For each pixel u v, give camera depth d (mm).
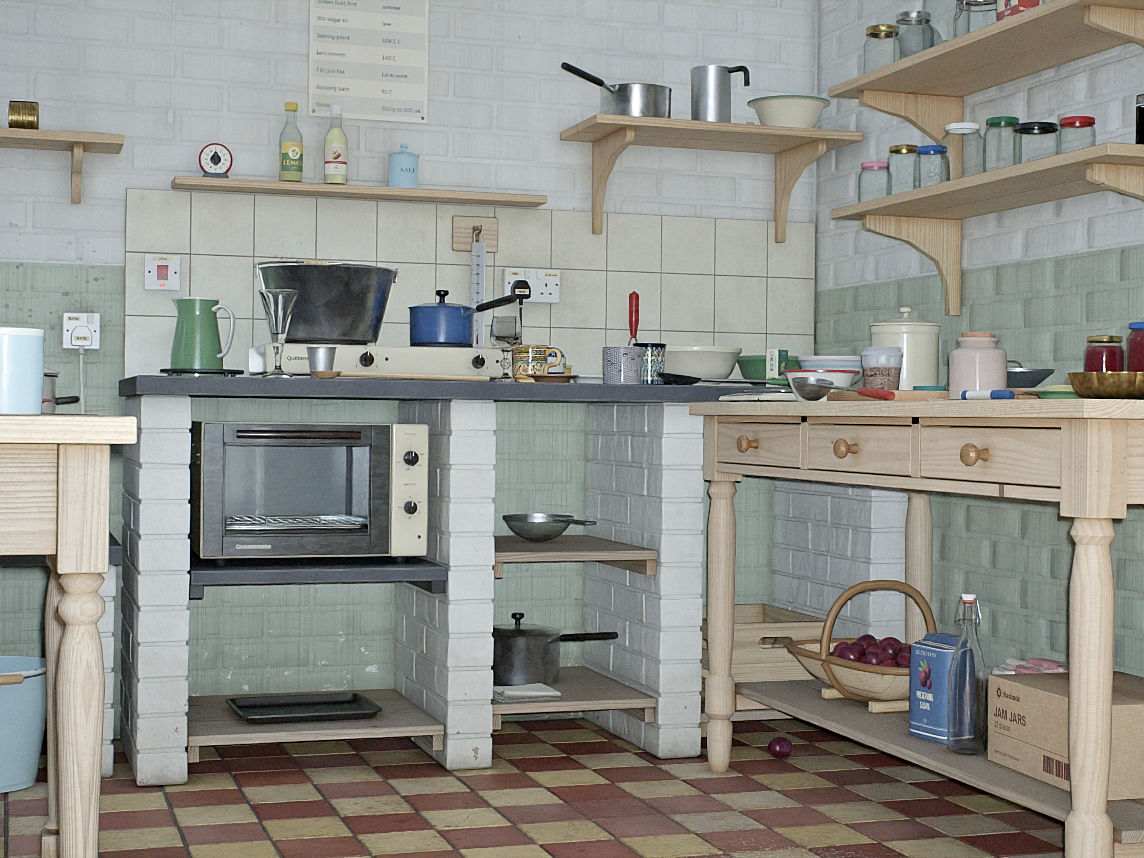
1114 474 2517
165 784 3638
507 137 4440
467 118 4406
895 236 3923
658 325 4561
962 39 3430
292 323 3922
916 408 2926
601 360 4512
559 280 4438
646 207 4559
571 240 4485
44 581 4099
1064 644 3578
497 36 4430
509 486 4451
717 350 4177
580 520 4077
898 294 4264
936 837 3277
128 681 3881
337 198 4305
